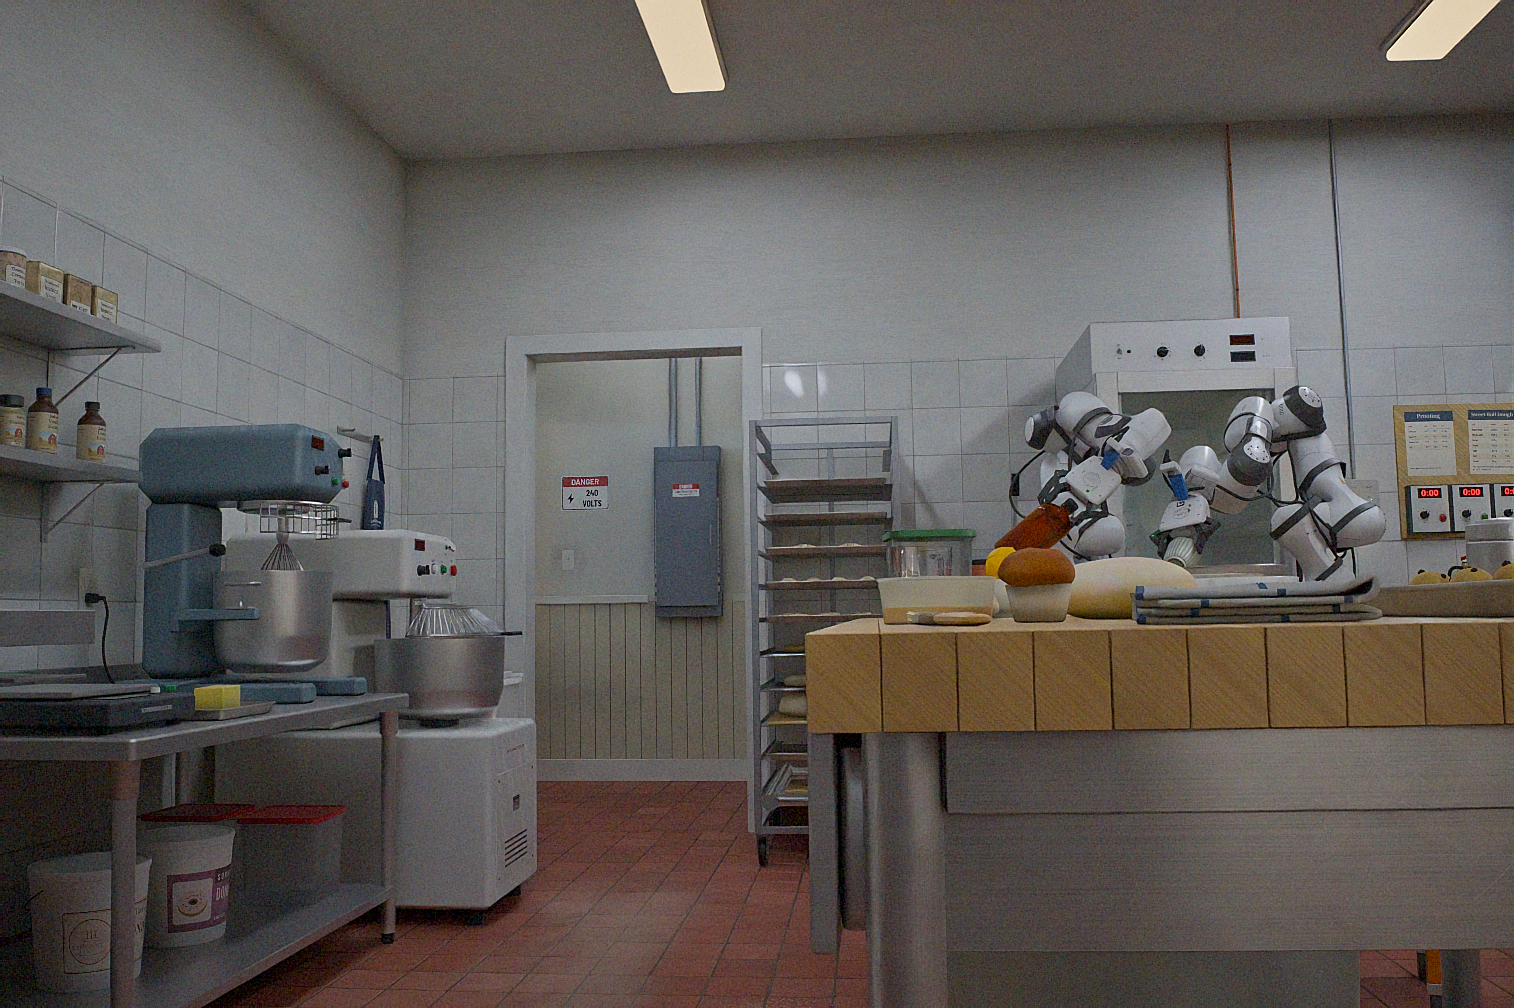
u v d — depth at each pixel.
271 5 4.084
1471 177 5.091
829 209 5.334
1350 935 0.713
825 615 4.451
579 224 5.433
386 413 5.251
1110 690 0.681
